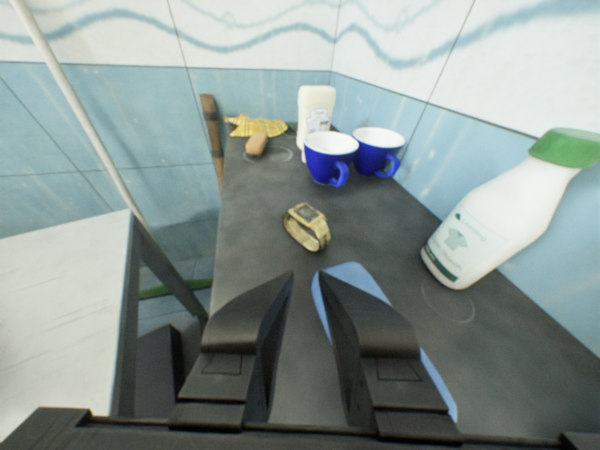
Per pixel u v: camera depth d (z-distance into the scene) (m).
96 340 0.241
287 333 0.181
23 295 0.278
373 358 0.060
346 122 0.571
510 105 0.215
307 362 0.165
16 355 0.227
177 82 0.563
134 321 0.295
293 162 0.440
